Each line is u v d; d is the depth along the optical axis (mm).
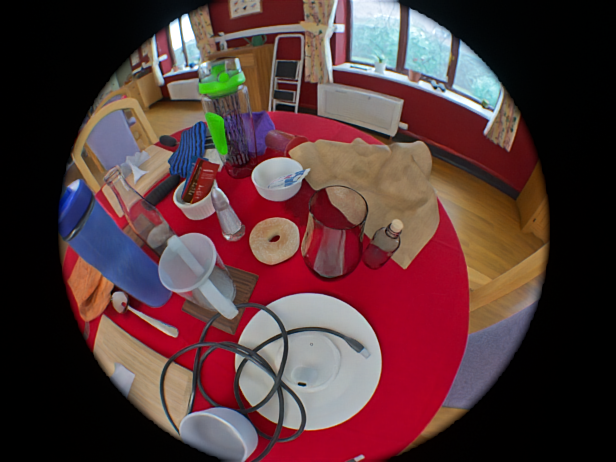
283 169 445
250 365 245
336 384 231
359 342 260
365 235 371
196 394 221
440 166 1682
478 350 316
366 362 242
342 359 250
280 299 293
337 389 226
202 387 226
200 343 257
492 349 274
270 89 2026
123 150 762
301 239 371
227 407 211
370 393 211
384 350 257
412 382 223
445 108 1397
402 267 330
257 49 1601
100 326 252
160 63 2637
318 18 1246
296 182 359
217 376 241
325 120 634
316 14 1202
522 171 1215
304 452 173
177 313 295
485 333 331
